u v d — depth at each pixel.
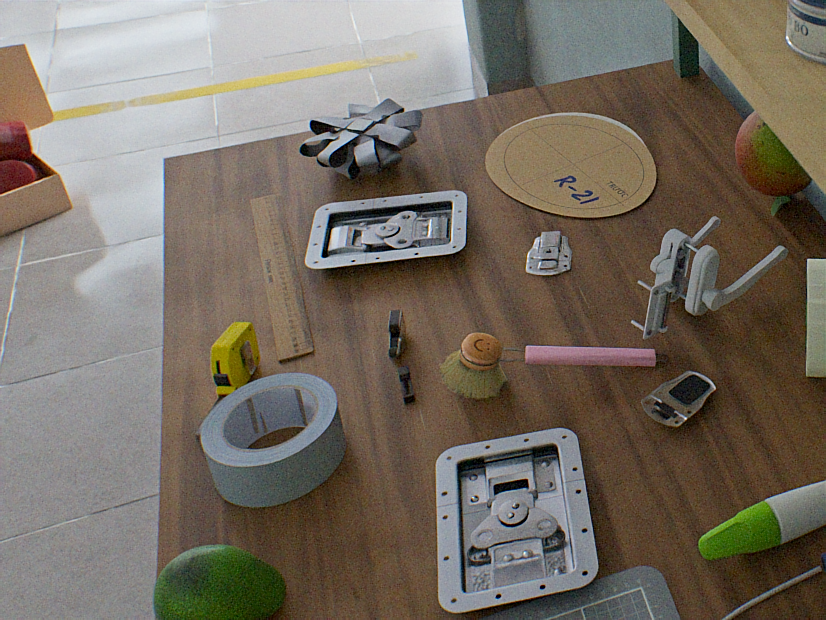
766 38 0.746
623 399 1.161
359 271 1.346
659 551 1.012
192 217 1.447
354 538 1.037
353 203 1.429
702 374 1.187
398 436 1.133
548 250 1.353
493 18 3.147
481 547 1.005
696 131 1.575
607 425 1.133
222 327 1.275
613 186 1.468
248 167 1.536
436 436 1.130
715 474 1.079
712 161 1.513
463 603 0.957
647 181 1.475
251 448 1.129
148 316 2.652
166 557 1.032
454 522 1.023
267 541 1.039
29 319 2.662
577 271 1.332
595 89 1.679
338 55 3.661
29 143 2.997
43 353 2.568
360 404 1.170
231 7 3.963
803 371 1.186
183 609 0.911
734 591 0.977
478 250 1.371
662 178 1.484
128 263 2.816
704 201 1.439
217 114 3.379
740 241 1.369
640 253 1.356
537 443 1.094
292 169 1.529
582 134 1.574
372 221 1.423
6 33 3.830
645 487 1.069
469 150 1.554
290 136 1.597
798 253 1.346
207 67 3.616
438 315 1.277
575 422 1.138
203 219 1.443
